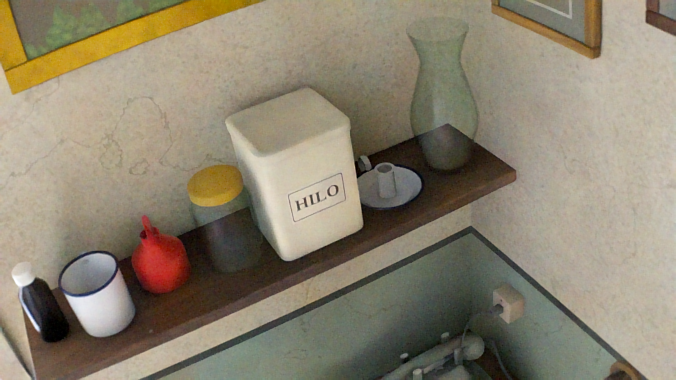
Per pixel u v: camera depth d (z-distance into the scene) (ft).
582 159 2.949
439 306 4.434
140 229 3.116
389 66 3.345
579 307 3.390
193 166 3.097
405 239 3.974
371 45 3.238
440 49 3.442
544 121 3.110
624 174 2.712
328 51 3.144
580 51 2.600
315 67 3.153
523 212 3.583
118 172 2.928
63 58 2.512
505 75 3.257
